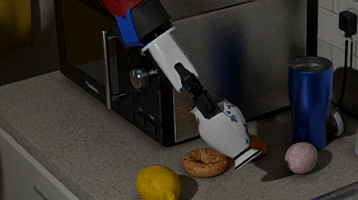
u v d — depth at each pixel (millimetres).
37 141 2071
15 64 3105
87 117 2165
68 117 2168
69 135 2091
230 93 2046
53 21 3125
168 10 1958
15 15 2975
